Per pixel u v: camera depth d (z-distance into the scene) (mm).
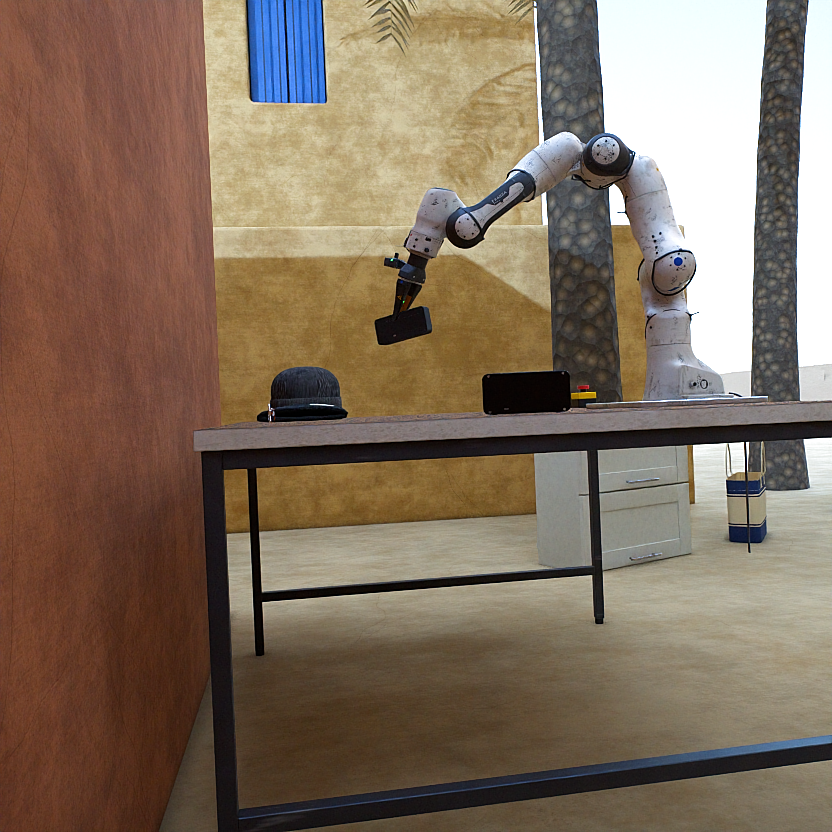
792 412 1321
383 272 5674
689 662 2414
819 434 1340
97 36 1322
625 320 5956
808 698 2089
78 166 1163
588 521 3726
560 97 4627
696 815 1527
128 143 1548
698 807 1557
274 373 5556
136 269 1573
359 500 5649
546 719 2023
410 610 3183
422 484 5719
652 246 1915
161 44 2041
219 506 1170
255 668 2532
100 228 1284
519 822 1529
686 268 1859
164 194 1981
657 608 3054
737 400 1839
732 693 2147
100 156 1306
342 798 1223
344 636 2852
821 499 5979
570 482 3780
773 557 3920
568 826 1507
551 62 4663
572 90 4599
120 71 1500
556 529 3882
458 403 5759
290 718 2102
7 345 841
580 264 4579
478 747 1874
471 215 1937
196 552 2294
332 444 1190
